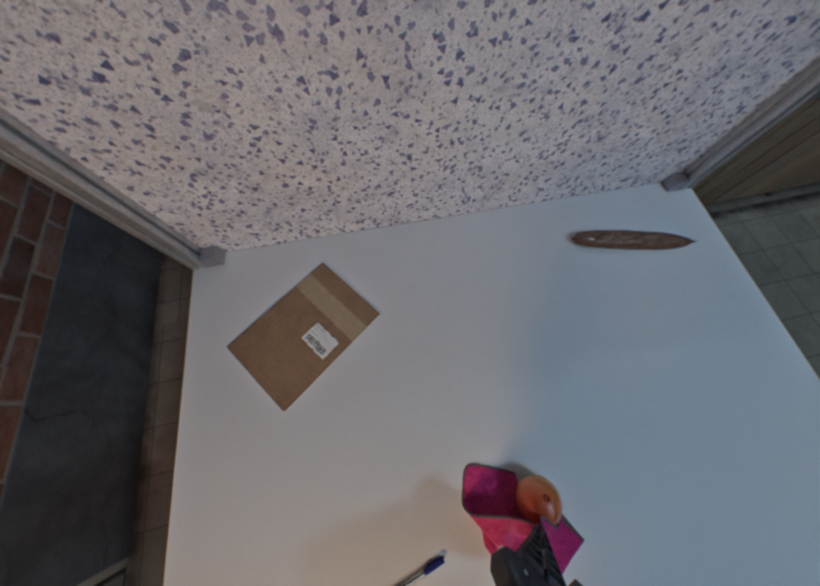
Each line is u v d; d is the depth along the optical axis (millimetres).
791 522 550
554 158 662
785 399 630
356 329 675
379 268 738
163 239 603
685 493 565
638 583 515
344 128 490
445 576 517
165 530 1173
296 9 337
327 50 380
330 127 483
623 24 421
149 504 1204
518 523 506
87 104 385
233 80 391
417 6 356
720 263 750
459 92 470
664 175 817
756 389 637
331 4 338
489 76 455
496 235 776
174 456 1268
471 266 742
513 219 795
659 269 743
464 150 587
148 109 404
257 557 525
